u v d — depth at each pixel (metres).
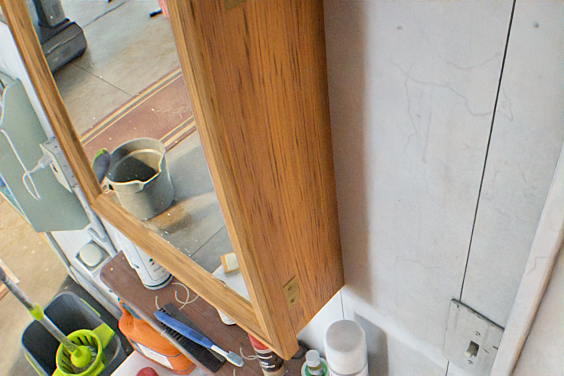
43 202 1.118
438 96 0.381
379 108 0.423
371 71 0.398
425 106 0.395
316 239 0.557
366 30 0.370
